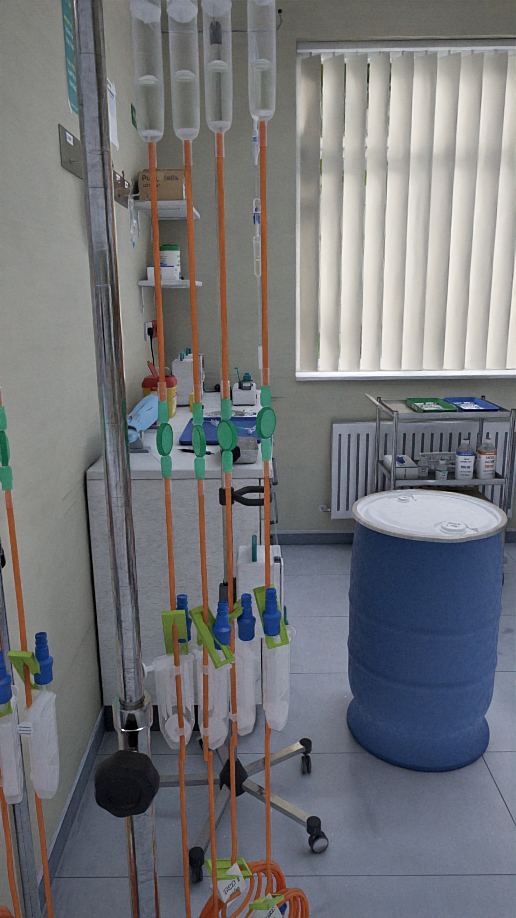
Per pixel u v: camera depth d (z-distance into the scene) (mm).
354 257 3464
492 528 1864
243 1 3133
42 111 1642
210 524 2006
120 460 457
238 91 3227
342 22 3152
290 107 3243
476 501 2126
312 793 1907
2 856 1343
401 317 3516
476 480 3086
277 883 647
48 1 1699
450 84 3261
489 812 1830
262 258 463
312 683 2444
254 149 1447
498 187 3357
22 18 1508
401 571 1865
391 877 1630
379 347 3549
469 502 2107
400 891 1592
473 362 3606
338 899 1573
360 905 1557
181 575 2047
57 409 1739
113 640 2103
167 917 1533
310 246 3455
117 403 448
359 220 3404
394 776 1970
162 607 2074
